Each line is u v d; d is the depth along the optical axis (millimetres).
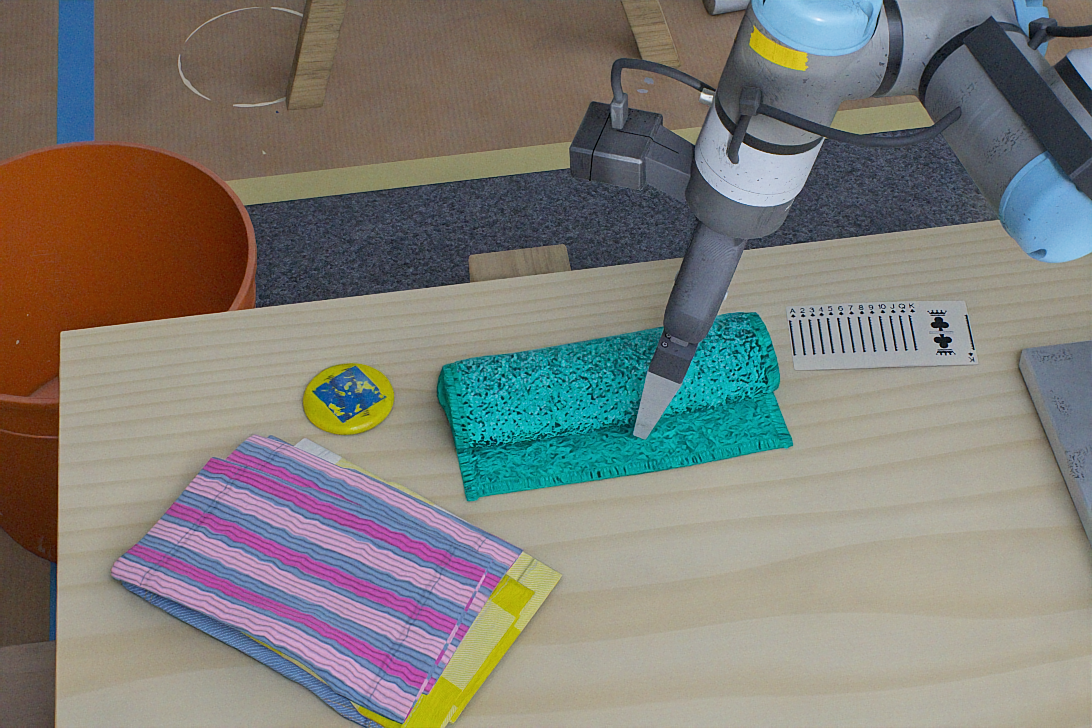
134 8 2761
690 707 1160
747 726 1151
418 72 2664
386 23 2729
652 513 1249
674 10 2734
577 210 2495
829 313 1350
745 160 1102
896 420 1292
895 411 1297
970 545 1229
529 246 2457
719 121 1102
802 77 1049
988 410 1296
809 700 1161
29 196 2170
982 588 1208
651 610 1203
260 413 1307
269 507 1234
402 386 1319
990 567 1218
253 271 2024
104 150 2151
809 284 1370
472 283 1377
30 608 2132
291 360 1336
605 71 2657
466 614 1184
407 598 1189
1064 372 1291
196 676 1181
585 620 1200
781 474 1266
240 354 1340
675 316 1152
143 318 2316
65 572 1230
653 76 2649
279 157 2565
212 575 1196
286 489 1242
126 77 2670
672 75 1158
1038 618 1194
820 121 1082
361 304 1367
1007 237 1394
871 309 1351
